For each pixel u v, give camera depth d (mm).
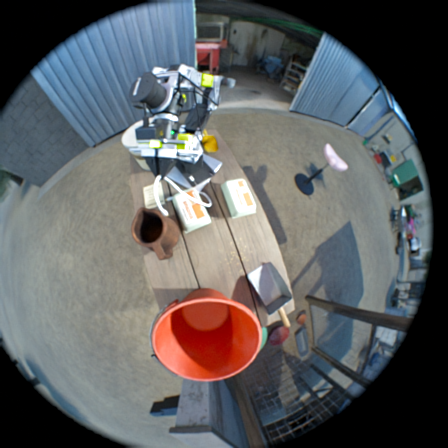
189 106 1747
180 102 197
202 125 355
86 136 1405
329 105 1513
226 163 575
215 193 538
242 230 495
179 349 260
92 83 663
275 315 405
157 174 301
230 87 2333
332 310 676
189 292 441
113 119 1416
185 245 506
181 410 248
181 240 488
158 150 261
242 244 482
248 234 491
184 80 157
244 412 187
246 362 188
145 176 564
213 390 467
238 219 506
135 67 746
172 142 239
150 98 141
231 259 469
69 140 1328
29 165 990
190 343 306
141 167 580
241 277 451
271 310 371
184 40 523
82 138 1486
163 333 250
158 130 177
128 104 1292
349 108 1340
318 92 1233
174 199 455
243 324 287
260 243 481
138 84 120
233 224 501
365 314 306
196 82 182
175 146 241
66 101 639
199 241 487
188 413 225
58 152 1355
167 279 453
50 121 743
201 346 303
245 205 445
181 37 469
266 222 502
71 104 740
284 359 826
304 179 1426
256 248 477
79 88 605
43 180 1559
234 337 294
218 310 418
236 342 271
